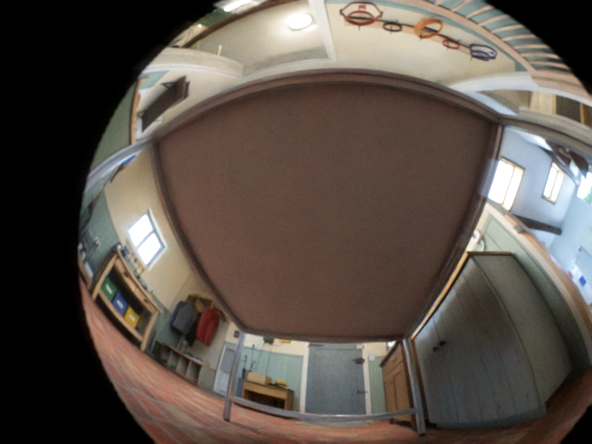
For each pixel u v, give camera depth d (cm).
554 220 288.3
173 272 212.0
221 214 49.6
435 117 34.6
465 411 44.8
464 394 51.0
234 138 34.5
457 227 58.1
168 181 36.0
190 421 18.9
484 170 42.2
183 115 21.1
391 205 52.2
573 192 212.8
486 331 50.7
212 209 47.7
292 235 57.6
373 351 252.4
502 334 41.9
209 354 195.9
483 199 47.1
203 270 67.2
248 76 86.6
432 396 77.2
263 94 28.0
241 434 36.4
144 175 106.6
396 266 69.3
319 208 51.8
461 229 58.0
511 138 180.1
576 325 22.1
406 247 63.2
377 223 56.2
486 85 60.7
